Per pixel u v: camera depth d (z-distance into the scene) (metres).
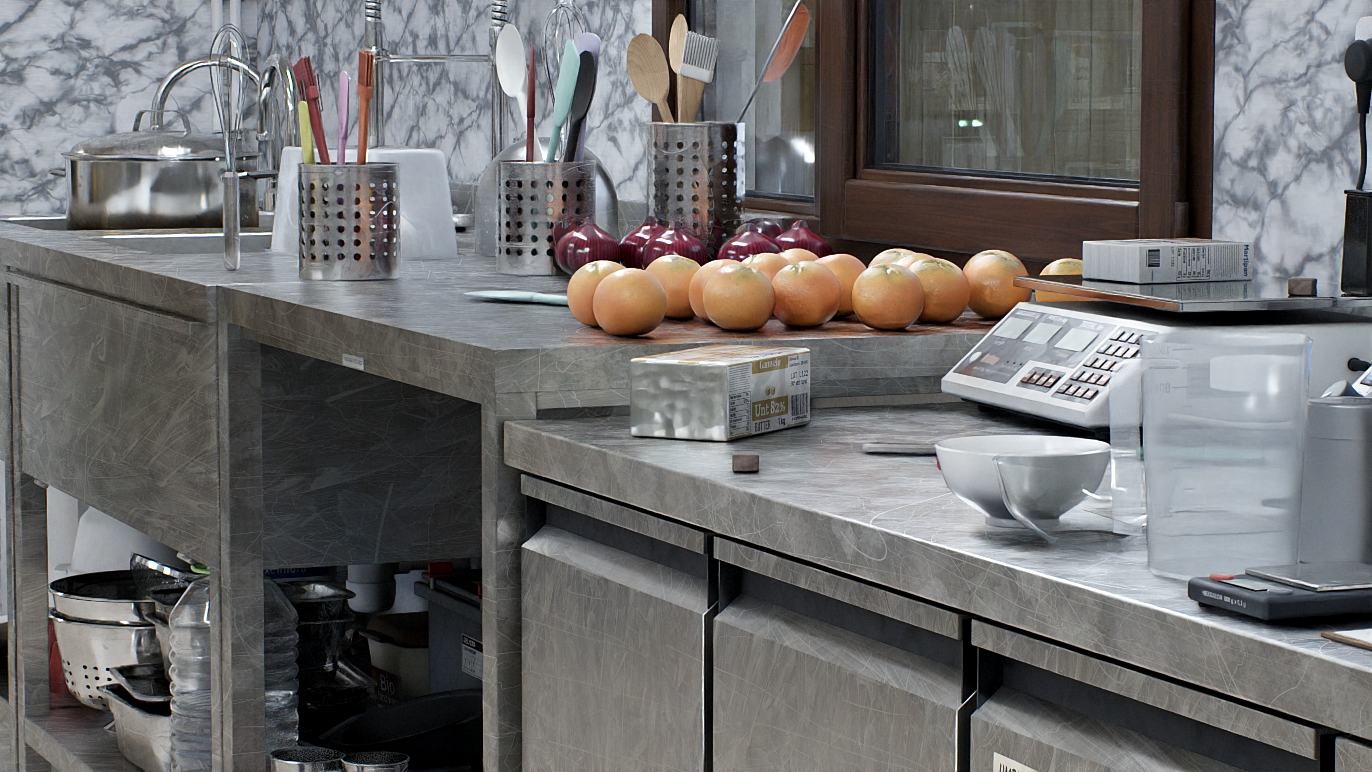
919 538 2.429
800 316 3.427
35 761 5.142
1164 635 2.123
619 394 3.259
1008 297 3.525
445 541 4.215
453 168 5.532
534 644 3.173
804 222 4.080
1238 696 2.048
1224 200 3.430
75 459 4.774
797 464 2.859
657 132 4.265
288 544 4.140
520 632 3.227
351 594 4.756
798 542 2.607
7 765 5.803
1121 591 2.192
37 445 4.989
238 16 6.476
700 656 2.819
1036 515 2.472
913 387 3.375
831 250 4.076
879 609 2.512
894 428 3.130
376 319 3.542
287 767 4.311
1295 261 3.317
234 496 4.048
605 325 3.326
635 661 2.948
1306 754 2.005
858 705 2.551
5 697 5.277
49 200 6.403
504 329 3.418
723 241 4.267
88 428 4.697
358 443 4.162
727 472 2.805
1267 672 2.017
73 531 5.871
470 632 4.641
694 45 4.250
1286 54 3.318
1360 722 1.932
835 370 3.324
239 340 4.034
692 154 4.246
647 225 4.175
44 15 6.370
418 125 5.683
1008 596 2.305
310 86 4.202
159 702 4.633
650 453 2.936
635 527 2.937
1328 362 3.062
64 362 4.813
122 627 4.881
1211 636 2.073
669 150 4.255
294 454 4.133
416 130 5.693
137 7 6.433
